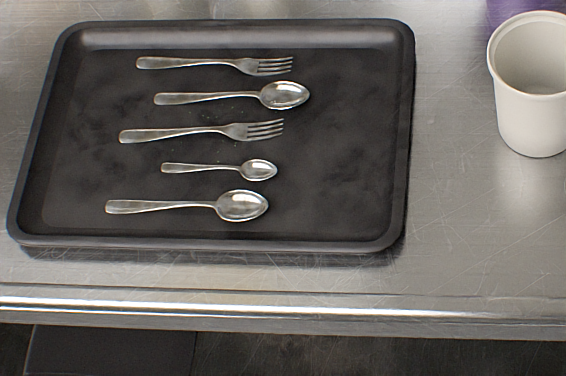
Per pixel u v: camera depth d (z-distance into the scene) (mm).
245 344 1920
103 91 1316
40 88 1332
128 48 1348
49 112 1290
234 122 1275
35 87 1333
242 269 1177
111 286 1160
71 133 1287
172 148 1263
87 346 1933
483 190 1205
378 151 1238
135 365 1905
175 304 1141
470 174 1217
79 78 1330
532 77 1242
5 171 1270
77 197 1238
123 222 1215
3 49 1371
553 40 1184
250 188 1226
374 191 1211
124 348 1926
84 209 1229
